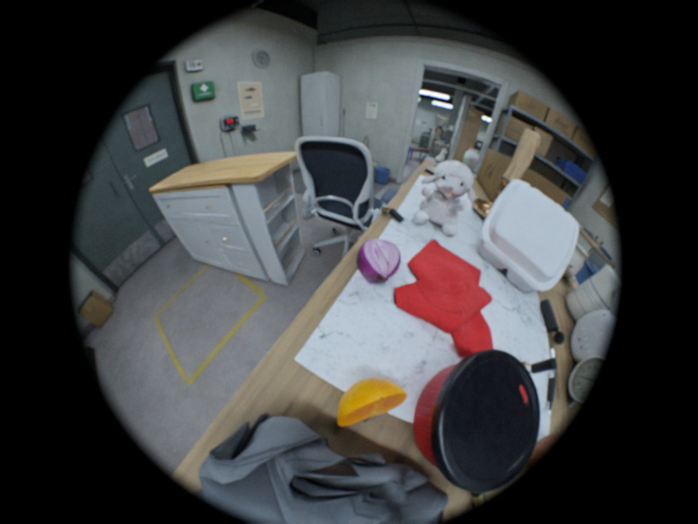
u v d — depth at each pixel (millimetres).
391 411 147
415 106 1826
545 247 196
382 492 60
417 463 101
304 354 192
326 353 195
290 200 1066
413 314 227
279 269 1157
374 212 969
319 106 2107
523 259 229
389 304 247
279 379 168
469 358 122
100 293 706
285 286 1303
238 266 1285
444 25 884
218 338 952
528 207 223
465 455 64
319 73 1659
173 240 1648
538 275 207
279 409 143
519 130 1052
